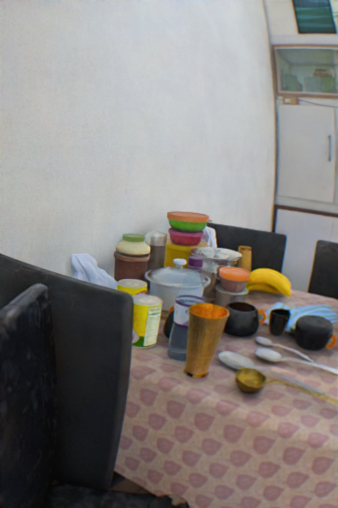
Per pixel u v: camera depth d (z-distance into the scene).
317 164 2.068
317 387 0.551
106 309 0.699
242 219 2.034
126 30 1.260
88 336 0.744
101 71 1.206
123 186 1.328
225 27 1.748
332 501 0.335
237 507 0.504
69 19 1.106
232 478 0.529
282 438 0.460
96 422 0.760
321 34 1.858
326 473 0.367
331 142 1.948
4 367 0.523
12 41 1.004
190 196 1.612
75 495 0.728
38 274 0.827
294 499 0.405
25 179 1.087
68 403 0.822
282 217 2.352
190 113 1.551
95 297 0.714
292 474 0.425
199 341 0.672
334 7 1.691
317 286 1.145
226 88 1.766
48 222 1.153
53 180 1.144
